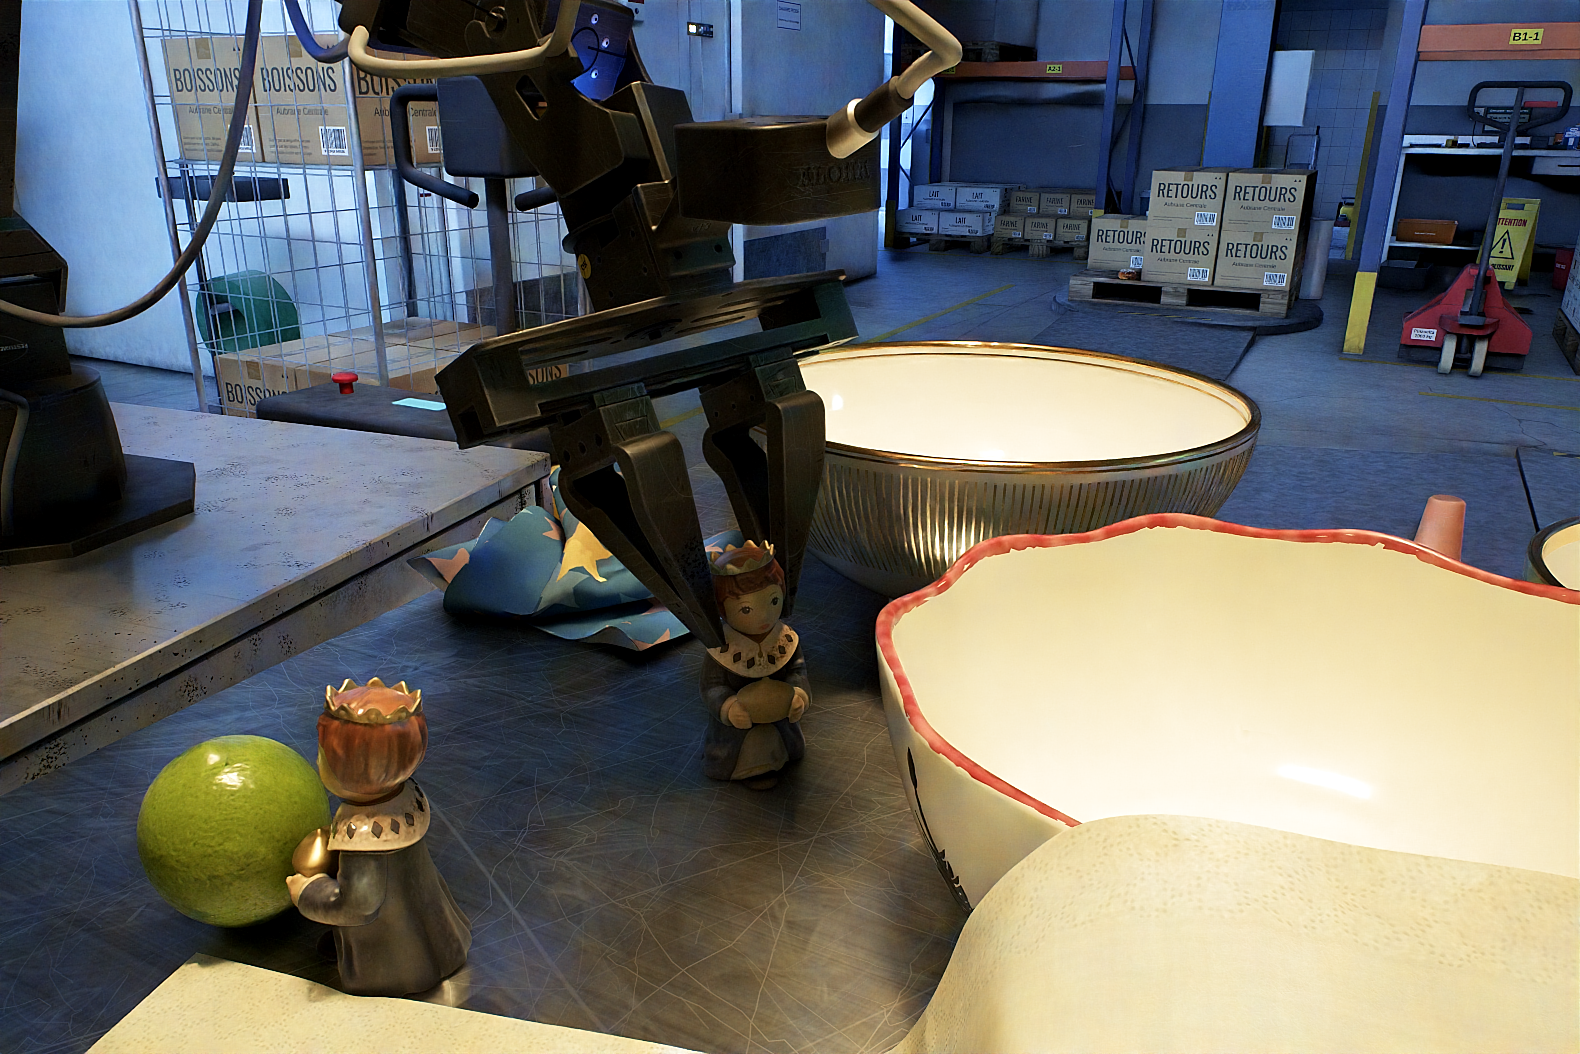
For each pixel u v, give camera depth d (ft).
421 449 2.805
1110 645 1.310
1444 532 6.744
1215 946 0.638
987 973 0.724
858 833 1.242
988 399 2.088
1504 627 1.179
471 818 1.262
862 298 23.867
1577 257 19.590
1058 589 1.278
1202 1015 0.598
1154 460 1.389
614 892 1.145
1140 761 1.275
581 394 1.181
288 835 1.035
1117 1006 0.618
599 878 1.166
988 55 29.948
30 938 1.074
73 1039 0.959
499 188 6.183
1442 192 29.593
